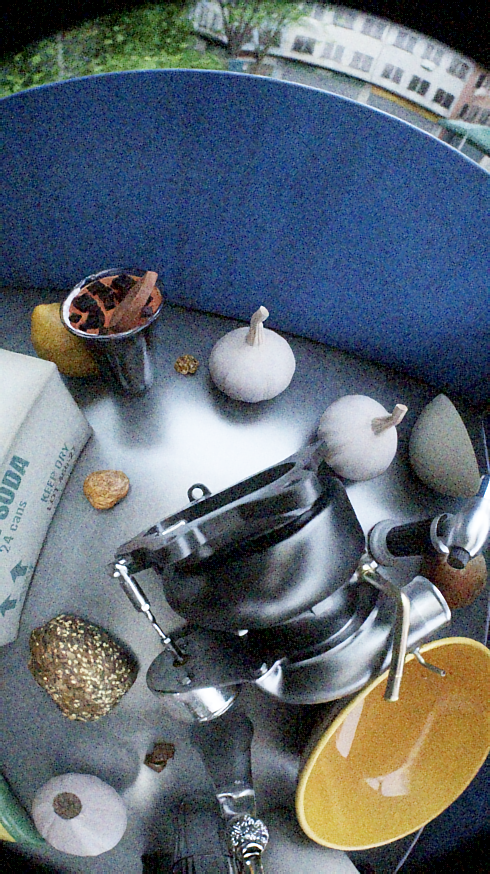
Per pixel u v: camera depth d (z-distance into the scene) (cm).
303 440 35.7
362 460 29.1
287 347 31.9
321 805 15.3
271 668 15.4
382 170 17.1
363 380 40.8
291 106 13.6
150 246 30.7
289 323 39.1
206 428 34.4
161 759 19.1
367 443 28.5
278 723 23.5
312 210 23.2
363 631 15.5
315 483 13.2
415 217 20.3
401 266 26.1
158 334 38.4
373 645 14.6
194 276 34.5
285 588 13.8
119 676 21.3
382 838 10.7
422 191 17.5
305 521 15.1
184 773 19.8
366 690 17.3
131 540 21.0
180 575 16.7
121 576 14.9
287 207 23.6
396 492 35.1
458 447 26.8
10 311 36.9
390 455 29.8
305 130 15.6
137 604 14.8
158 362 36.7
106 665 21.1
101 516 29.1
